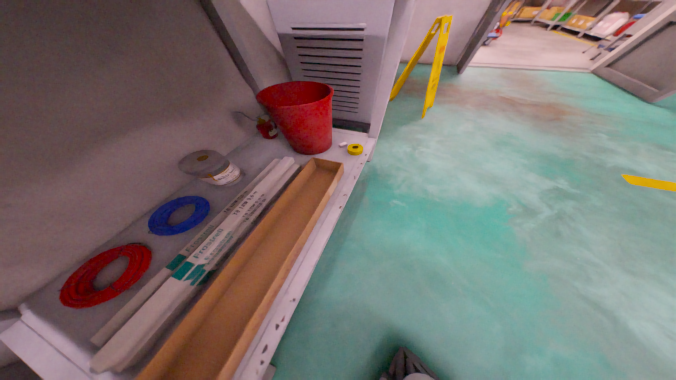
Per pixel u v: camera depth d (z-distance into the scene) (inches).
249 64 21.22
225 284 12.32
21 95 10.02
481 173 30.78
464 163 32.71
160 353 9.01
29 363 10.47
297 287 12.92
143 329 10.25
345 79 25.85
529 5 177.08
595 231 22.92
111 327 10.80
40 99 10.58
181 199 17.73
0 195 10.52
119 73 13.05
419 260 20.89
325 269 20.43
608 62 61.81
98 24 11.48
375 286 19.11
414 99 53.46
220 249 14.04
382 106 20.41
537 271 19.79
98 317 11.95
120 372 9.69
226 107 22.00
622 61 58.73
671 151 33.78
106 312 12.14
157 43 14.31
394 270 20.19
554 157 33.32
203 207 17.02
